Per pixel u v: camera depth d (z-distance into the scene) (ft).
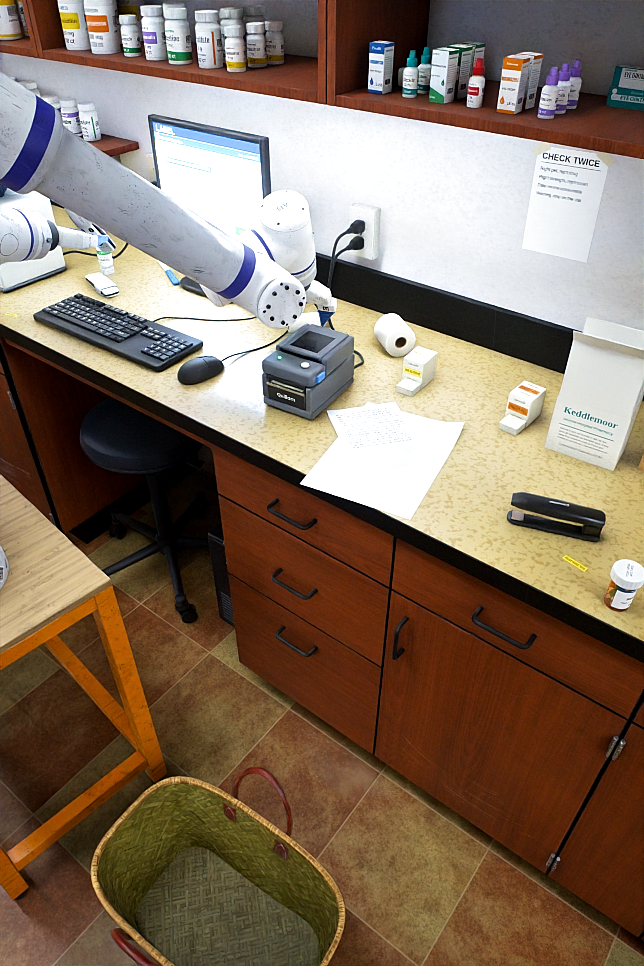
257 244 4.373
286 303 4.079
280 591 5.067
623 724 3.567
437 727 4.699
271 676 5.926
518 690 3.955
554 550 3.599
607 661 3.408
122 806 5.527
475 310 5.135
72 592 4.060
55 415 6.737
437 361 5.097
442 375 4.944
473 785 4.801
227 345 5.280
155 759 5.440
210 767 5.783
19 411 6.397
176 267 3.721
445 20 4.231
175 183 5.709
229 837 4.903
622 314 4.543
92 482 7.487
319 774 5.737
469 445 4.301
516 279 4.879
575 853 4.455
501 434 4.391
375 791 5.626
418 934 4.833
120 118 6.500
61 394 6.694
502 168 4.535
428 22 4.298
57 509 7.241
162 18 4.688
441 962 4.701
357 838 5.339
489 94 3.910
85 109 6.346
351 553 4.273
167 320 5.601
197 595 7.233
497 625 3.778
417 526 3.738
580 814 4.247
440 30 4.280
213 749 5.907
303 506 4.331
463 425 4.467
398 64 4.229
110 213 3.331
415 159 4.881
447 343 5.308
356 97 3.835
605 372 3.794
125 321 5.425
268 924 4.852
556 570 3.490
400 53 4.201
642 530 3.715
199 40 4.446
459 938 4.813
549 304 4.823
